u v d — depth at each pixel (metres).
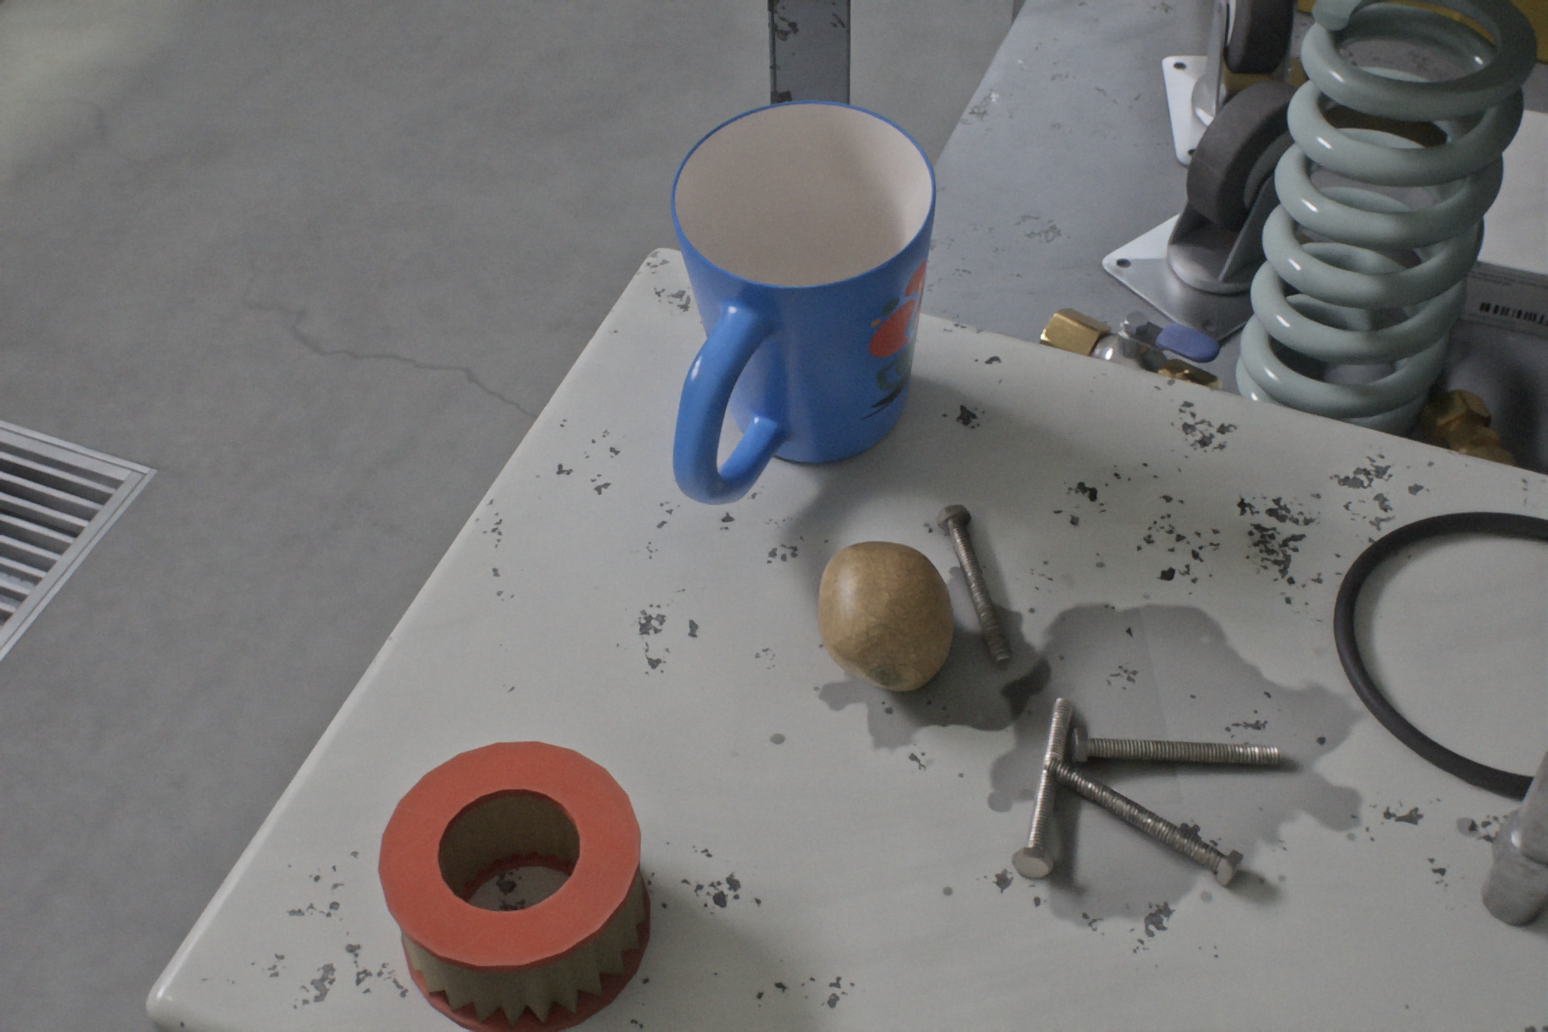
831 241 0.730
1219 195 0.943
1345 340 0.872
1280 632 0.672
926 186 0.667
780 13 0.768
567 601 0.689
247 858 0.623
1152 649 0.669
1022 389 0.754
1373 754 0.638
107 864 1.577
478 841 0.601
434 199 2.128
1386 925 0.596
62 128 2.232
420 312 2.007
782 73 0.789
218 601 1.758
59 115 2.249
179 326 2.003
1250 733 0.645
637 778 0.639
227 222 2.112
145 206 2.134
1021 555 0.698
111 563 1.791
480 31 2.336
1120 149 1.073
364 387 1.936
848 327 0.656
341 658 1.712
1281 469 0.723
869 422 0.713
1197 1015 0.578
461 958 0.547
